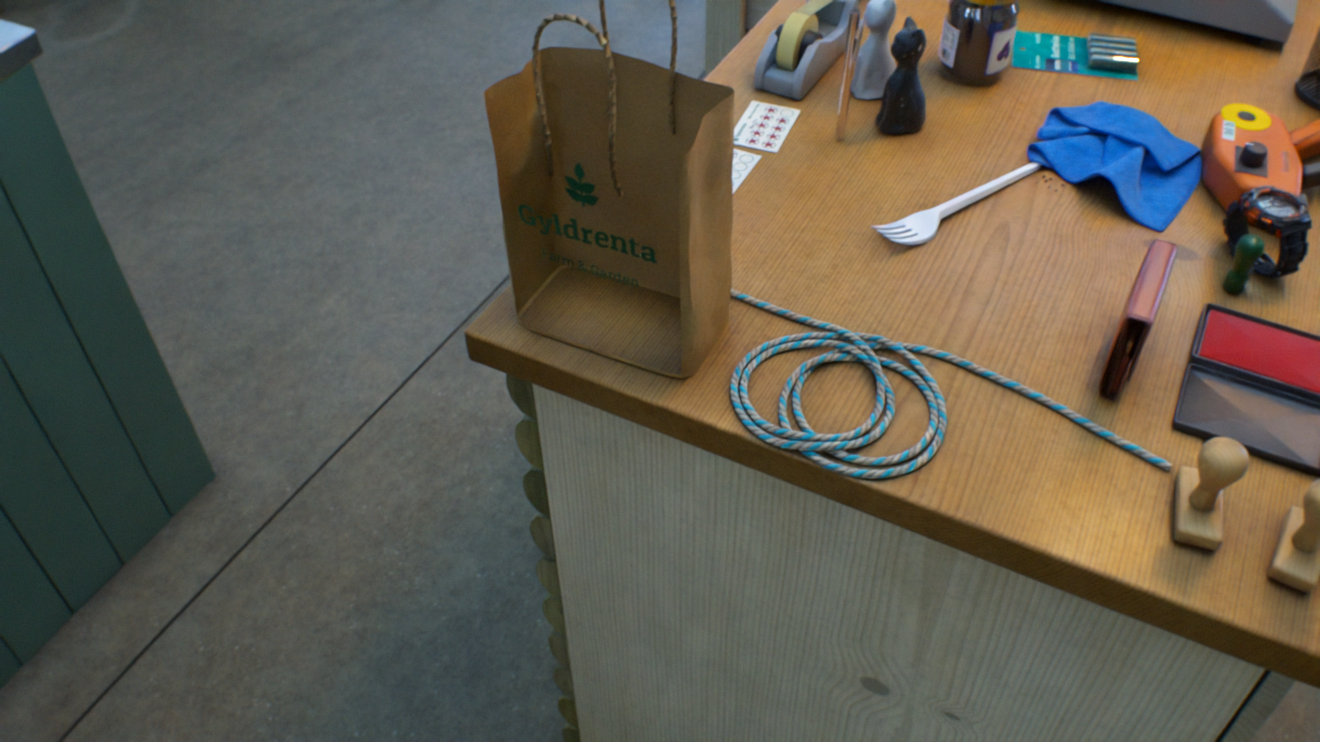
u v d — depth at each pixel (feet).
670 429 2.880
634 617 3.770
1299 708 5.426
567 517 3.557
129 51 10.199
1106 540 2.528
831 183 3.541
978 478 2.659
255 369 7.189
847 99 3.603
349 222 8.315
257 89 9.691
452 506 6.369
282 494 6.445
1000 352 2.973
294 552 6.150
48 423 5.320
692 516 3.212
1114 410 2.819
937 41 4.196
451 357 7.259
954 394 2.861
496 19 10.609
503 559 6.101
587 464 3.301
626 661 4.009
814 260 3.260
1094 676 2.805
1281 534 2.479
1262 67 4.052
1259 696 2.566
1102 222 3.382
